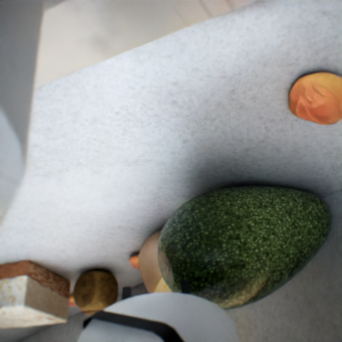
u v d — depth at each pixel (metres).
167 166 0.292
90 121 0.246
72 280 0.479
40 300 0.424
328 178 0.322
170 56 0.208
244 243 0.268
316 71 0.224
